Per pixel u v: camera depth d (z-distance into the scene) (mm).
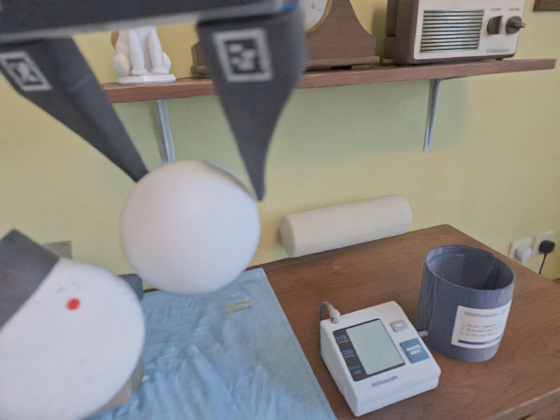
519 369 487
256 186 183
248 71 126
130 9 116
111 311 163
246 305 642
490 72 554
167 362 528
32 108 546
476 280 563
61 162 586
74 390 150
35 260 154
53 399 146
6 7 129
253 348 545
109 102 182
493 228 995
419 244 819
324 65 545
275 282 706
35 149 567
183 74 596
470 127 836
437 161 842
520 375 478
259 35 115
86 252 653
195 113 625
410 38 557
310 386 477
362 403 421
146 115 601
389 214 701
